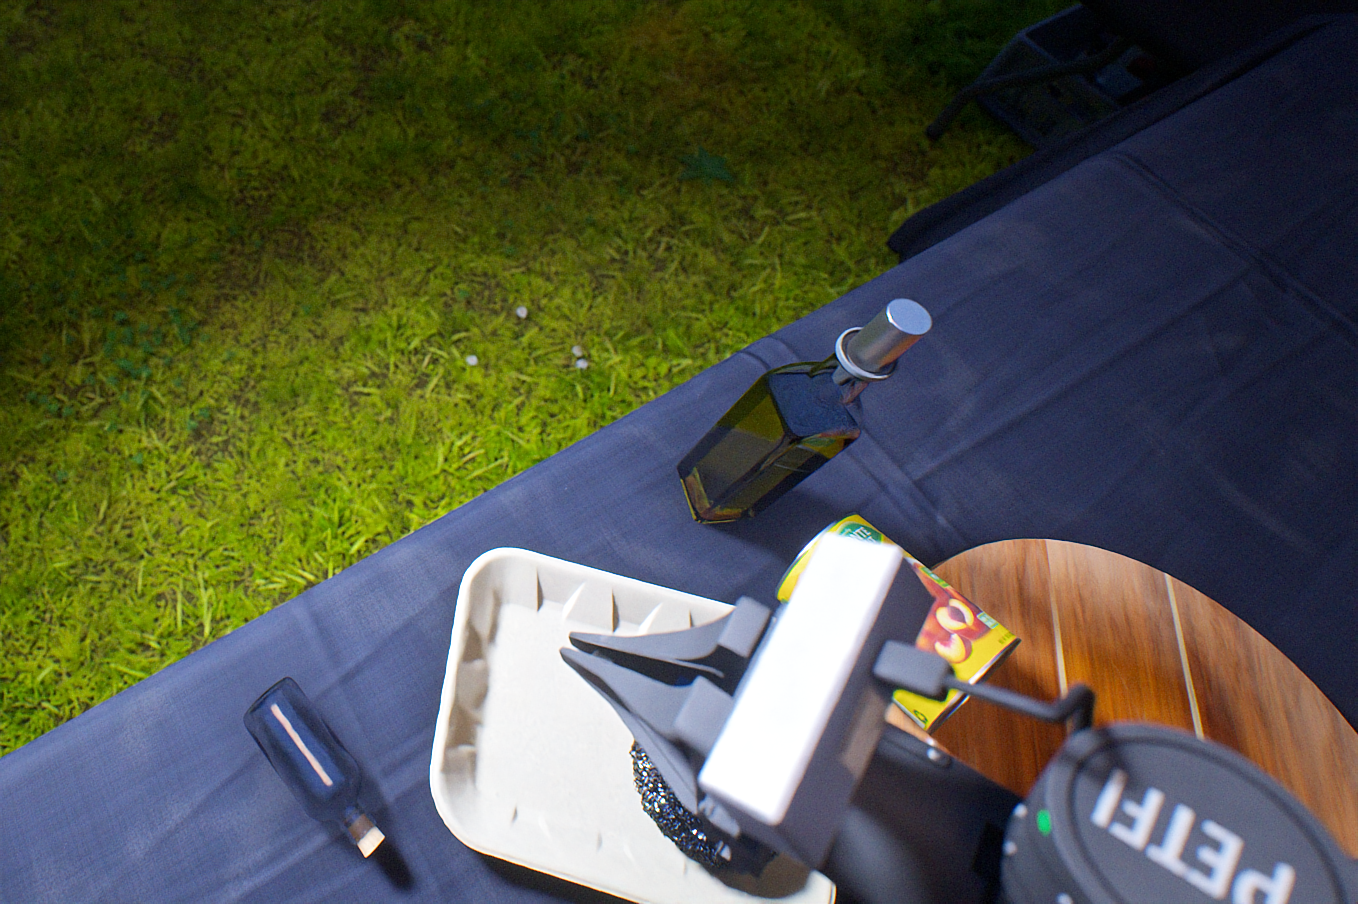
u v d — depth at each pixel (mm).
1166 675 574
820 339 727
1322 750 551
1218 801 222
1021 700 232
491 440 1459
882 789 293
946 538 639
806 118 1845
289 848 538
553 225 1697
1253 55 1035
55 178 1749
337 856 536
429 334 1557
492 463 1420
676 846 537
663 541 639
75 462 1431
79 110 1860
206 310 1597
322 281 1630
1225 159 831
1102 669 576
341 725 575
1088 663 578
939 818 284
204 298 1605
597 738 568
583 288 1620
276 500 1405
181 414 1483
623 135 1812
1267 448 675
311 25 1994
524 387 1498
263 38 1956
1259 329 732
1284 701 566
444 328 1576
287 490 1400
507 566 611
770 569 627
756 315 1589
